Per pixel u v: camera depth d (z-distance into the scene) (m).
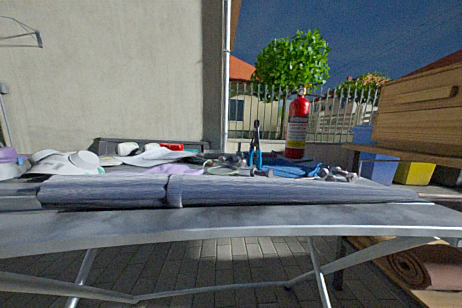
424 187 2.810
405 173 2.810
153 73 2.229
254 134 0.522
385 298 0.952
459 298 0.646
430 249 0.672
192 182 0.263
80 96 2.185
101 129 2.273
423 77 0.603
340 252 0.926
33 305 0.869
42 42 2.060
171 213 0.255
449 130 0.537
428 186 2.873
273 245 1.255
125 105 2.255
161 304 0.848
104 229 0.217
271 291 0.925
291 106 0.716
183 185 0.260
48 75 2.118
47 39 2.063
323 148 3.140
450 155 0.558
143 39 2.156
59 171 0.352
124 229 0.217
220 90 2.361
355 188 0.307
